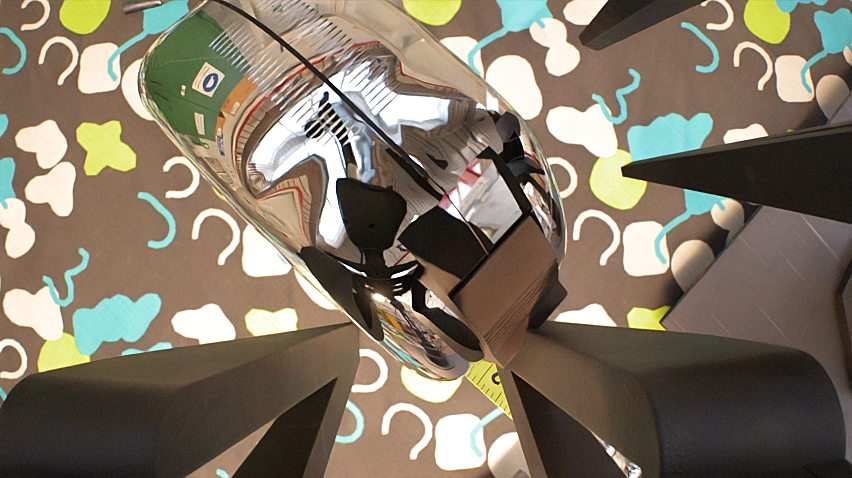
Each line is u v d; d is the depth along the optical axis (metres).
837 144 0.056
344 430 0.419
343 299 0.074
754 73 0.451
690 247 0.438
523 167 0.075
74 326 0.416
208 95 0.074
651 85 0.446
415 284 0.071
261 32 0.075
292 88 0.072
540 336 0.083
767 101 0.449
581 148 0.440
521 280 0.082
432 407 0.422
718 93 0.448
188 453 0.053
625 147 0.442
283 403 0.079
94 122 0.428
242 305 0.423
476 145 0.073
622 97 0.445
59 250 0.420
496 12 0.446
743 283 0.411
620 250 0.436
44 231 0.421
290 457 0.090
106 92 0.430
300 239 0.071
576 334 0.081
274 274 0.425
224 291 0.423
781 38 0.454
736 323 0.408
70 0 0.435
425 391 0.423
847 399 0.407
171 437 0.050
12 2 0.433
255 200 0.073
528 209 0.080
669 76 0.448
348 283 0.071
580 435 0.091
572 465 0.085
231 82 0.073
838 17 0.459
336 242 0.070
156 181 0.427
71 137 0.427
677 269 0.436
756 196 0.065
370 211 0.070
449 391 0.424
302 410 0.100
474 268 0.079
